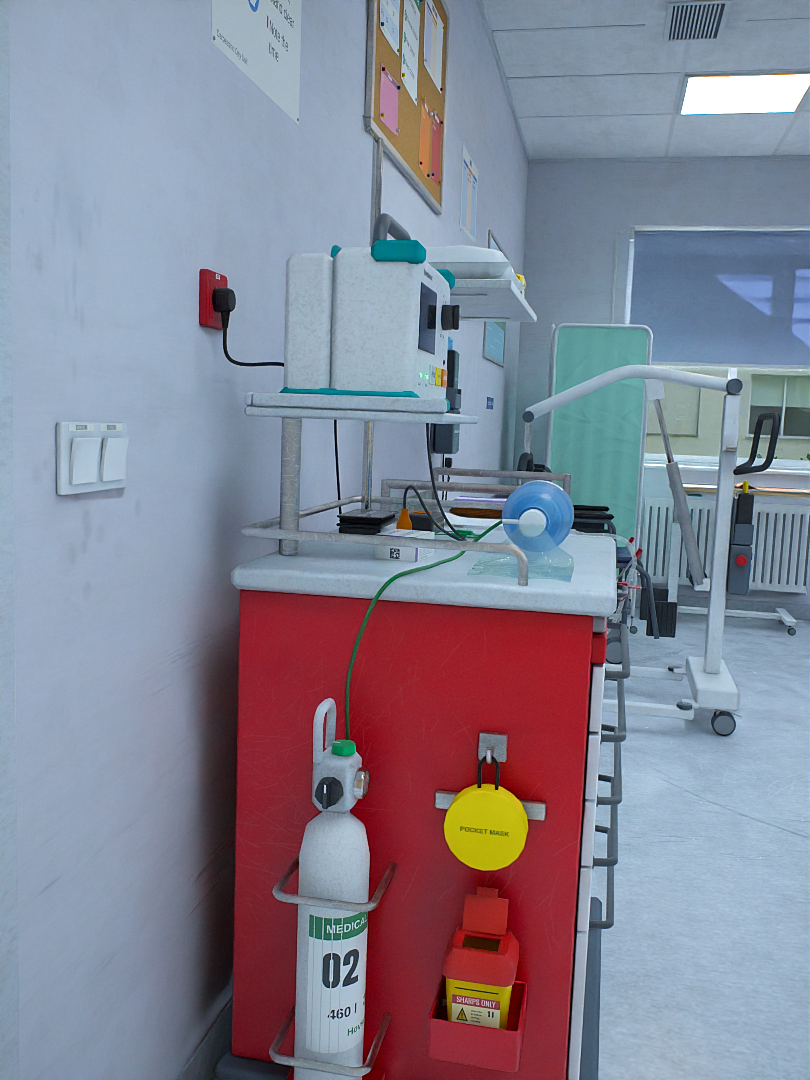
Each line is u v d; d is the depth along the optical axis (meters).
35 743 1.122
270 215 1.761
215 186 1.518
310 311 1.443
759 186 5.963
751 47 4.258
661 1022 1.944
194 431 1.497
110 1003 1.342
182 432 1.456
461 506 2.073
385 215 1.472
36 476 1.092
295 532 1.438
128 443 1.295
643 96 4.943
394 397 1.400
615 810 1.754
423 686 1.429
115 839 1.327
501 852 1.369
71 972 1.233
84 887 1.253
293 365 1.457
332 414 1.418
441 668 1.421
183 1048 1.602
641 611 5.225
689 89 4.787
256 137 1.672
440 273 1.661
